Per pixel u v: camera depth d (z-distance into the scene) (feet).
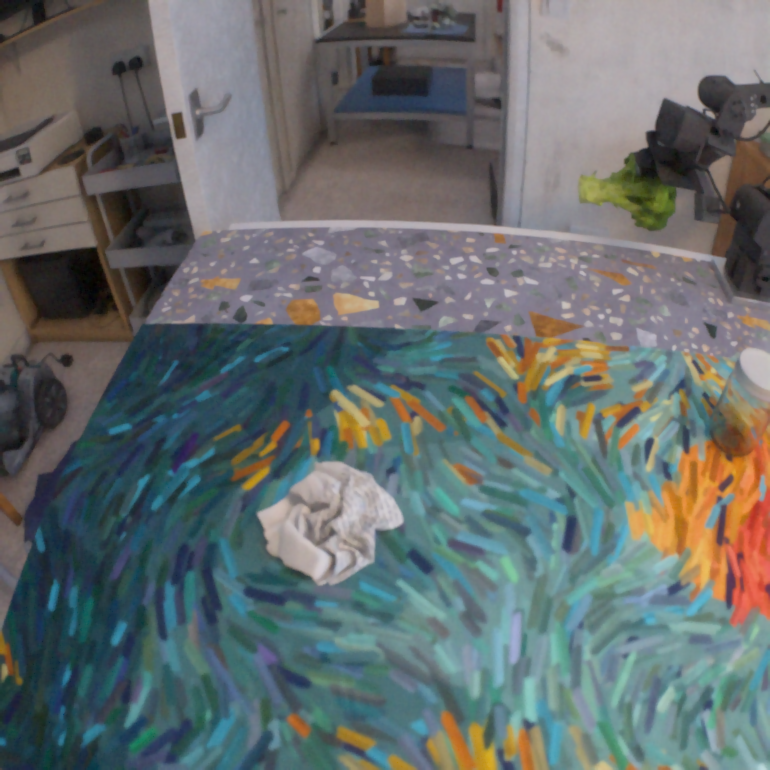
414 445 2.260
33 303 7.028
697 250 5.998
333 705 1.614
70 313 7.030
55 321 7.122
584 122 5.180
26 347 7.128
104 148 5.510
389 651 1.727
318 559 1.839
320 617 1.815
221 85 3.868
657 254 3.115
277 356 2.636
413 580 1.888
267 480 2.186
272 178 6.190
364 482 2.018
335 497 1.970
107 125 5.796
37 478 5.632
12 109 5.495
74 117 5.356
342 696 1.633
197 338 2.764
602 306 2.781
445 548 1.960
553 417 2.313
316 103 10.586
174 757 1.486
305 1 8.727
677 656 1.603
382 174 9.712
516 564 1.899
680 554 1.854
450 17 10.682
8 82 5.151
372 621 1.799
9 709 1.531
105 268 6.104
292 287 2.988
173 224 6.393
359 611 1.824
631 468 2.121
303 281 3.017
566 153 5.509
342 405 2.416
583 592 1.806
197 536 2.033
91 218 5.586
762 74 4.003
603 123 5.132
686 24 3.924
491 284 2.921
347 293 2.922
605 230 6.055
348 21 10.403
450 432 2.292
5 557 4.961
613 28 4.252
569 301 2.812
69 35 4.746
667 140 2.114
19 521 5.219
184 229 6.218
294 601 1.856
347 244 3.237
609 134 5.212
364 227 3.357
